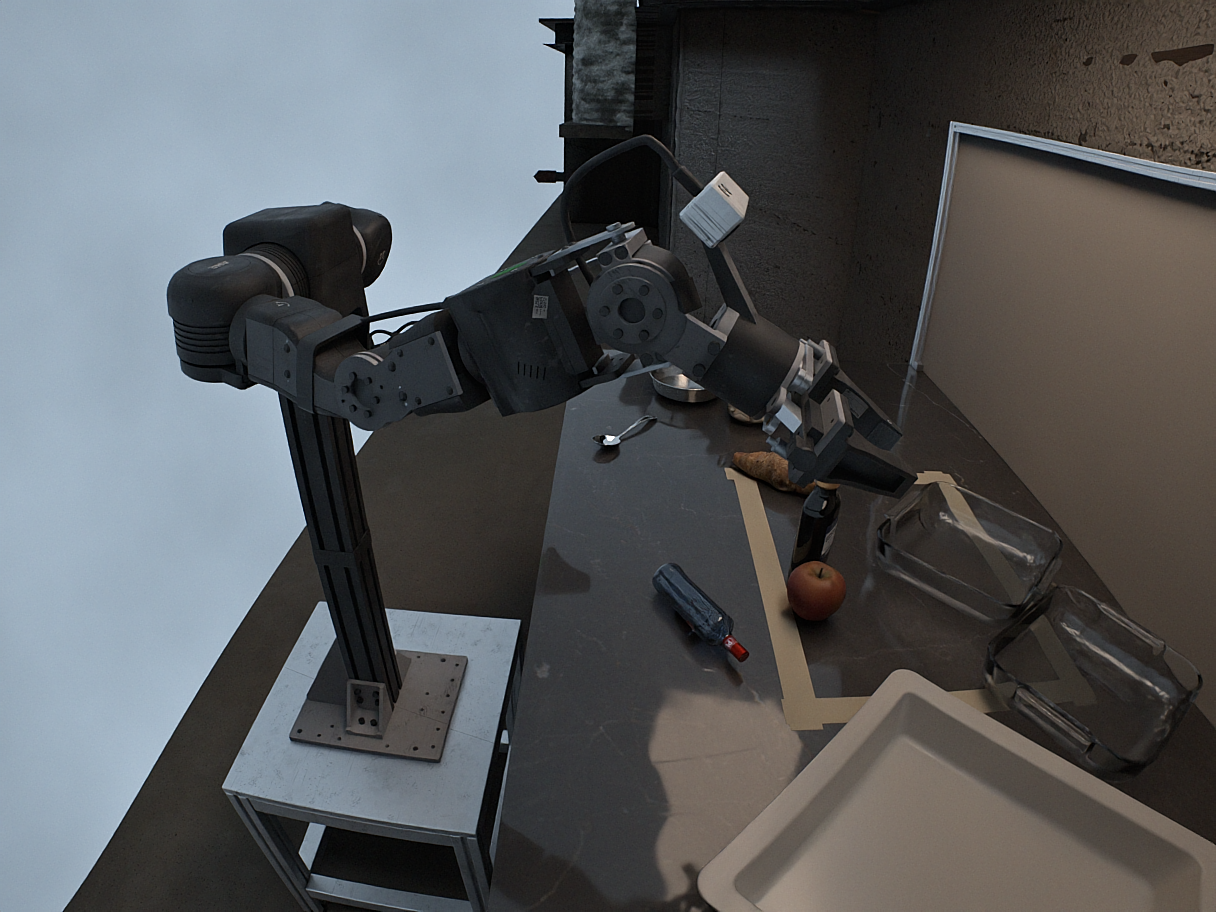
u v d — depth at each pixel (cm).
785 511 98.3
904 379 144.0
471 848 88.4
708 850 52.6
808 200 322.7
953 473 108.8
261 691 161.3
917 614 78.7
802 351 39.9
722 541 91.7
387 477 255.7
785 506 99.4
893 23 240.9
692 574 85.6
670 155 35.8
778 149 323.7
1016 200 105.9
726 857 46.4
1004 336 113.0
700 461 110.4
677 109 353.6
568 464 108.6
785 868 49.8
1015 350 109.3
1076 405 91.3
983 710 64.8
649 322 38.4
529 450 276.6
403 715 102.6
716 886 44.3
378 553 215.1
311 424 78.0
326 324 54.0
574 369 43.4
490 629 122.3
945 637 75.0
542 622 77.4
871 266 286.6
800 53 294.5
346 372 48.6
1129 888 44.3
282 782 90.0
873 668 71.2
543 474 260.8
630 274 37.7
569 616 78.4
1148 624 71.8
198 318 53.2
